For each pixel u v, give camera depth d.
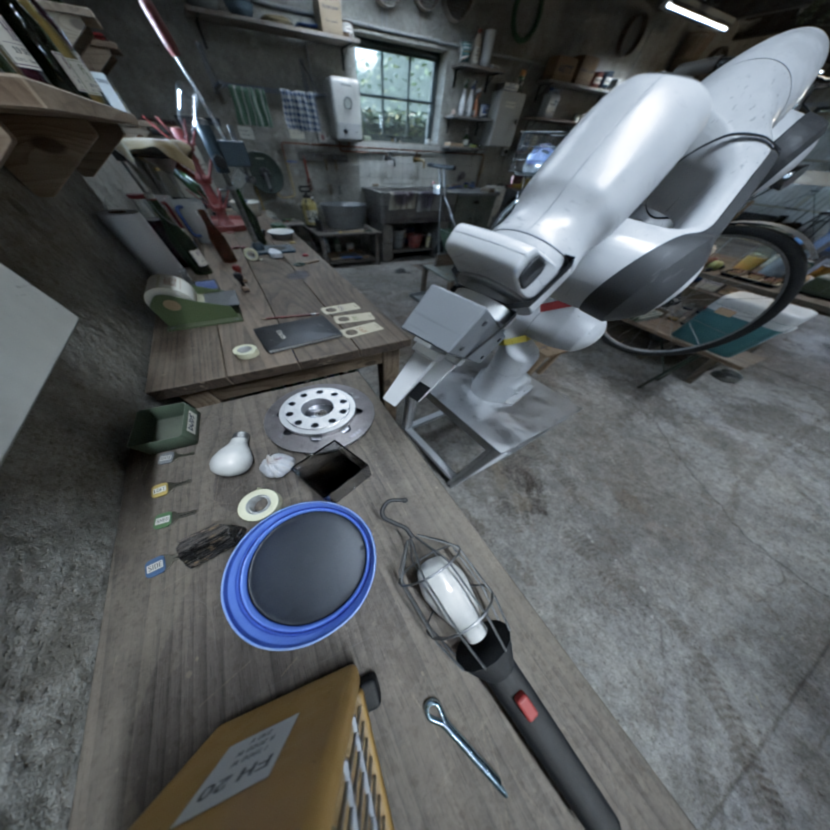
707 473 1.318
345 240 3.463
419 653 0.265
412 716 0.235
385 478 0.401
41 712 0.206
